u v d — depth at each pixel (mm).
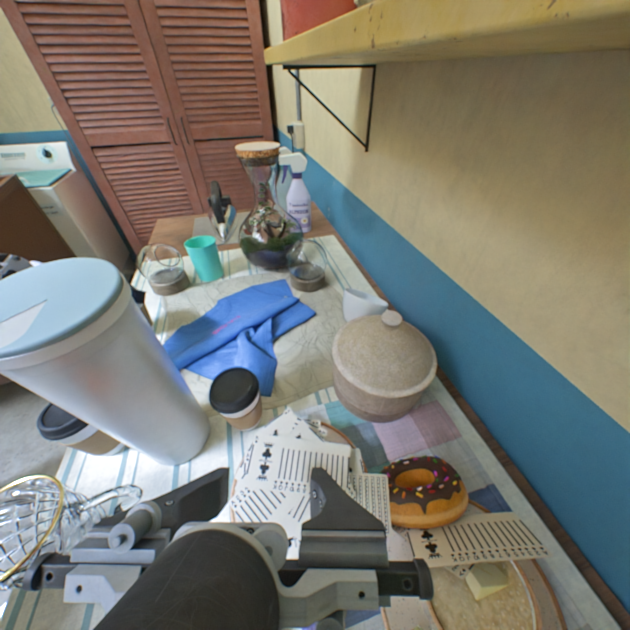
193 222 1005
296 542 266
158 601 73
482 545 243
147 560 119
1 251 1096
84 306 189
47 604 276
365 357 353
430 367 368
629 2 64
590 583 291
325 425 395
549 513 337
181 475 363
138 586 82
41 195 1481
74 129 1350
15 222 1252
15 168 1642
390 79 485
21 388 1441
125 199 1612
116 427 259
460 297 424
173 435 317
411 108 447
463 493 279
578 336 274
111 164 1488
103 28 1174
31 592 282
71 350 181
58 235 1598
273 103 1615
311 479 184
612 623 262
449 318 460
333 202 920
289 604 100
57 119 1614
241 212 1071
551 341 301
